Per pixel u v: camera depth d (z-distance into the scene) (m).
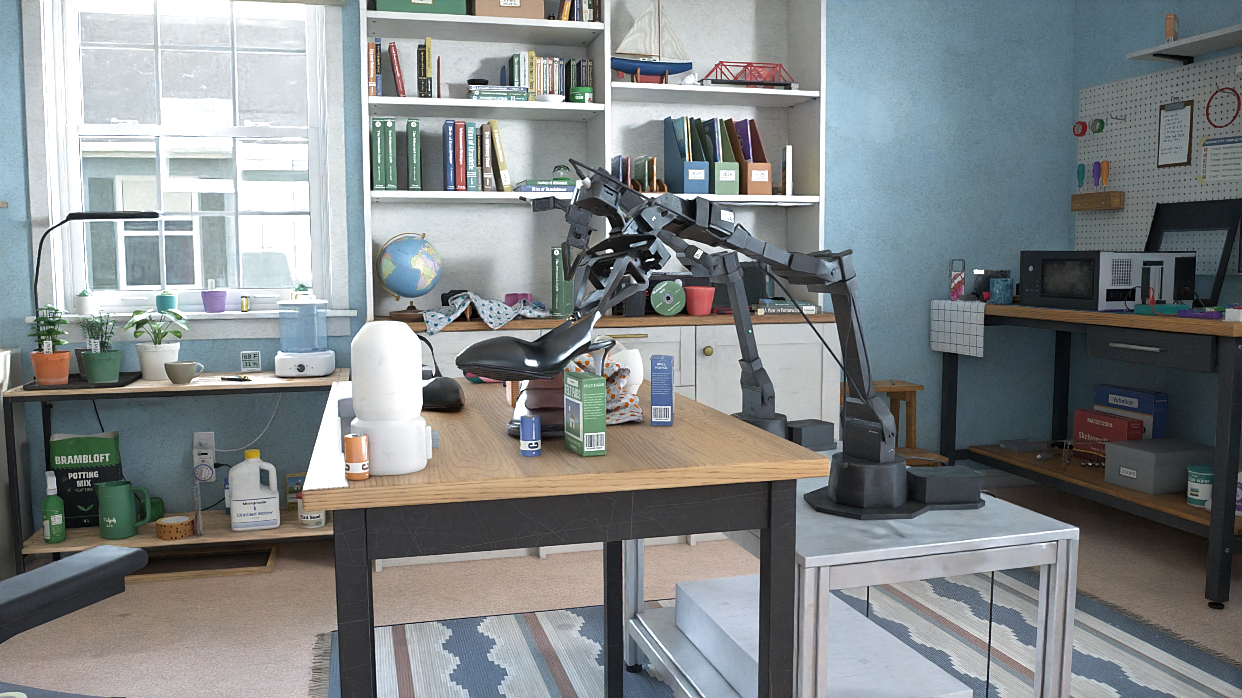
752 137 3.561
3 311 3.086
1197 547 3.218
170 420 3.251
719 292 3.569
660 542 3.334
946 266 3.957
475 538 1.106
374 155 3.088
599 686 2.210
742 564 3.111
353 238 3.350
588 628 2.561
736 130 3.498
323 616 2.662
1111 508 3.746
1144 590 2.809
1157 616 2.601
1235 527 2.702
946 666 2.296
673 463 1.140
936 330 3.879
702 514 1.175
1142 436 3.428
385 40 3.289
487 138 3.174
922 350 3.965
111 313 3.246
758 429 1.364
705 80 3.416
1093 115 3.893
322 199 3.391
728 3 3.588
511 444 1.263
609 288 1.258
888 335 3.918
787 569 1.202
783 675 1.215
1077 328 3.164
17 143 3.050
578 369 1.459
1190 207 3.427
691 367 3.236
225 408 3.294
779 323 3.323
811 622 1.366
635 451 1.213
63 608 0.896
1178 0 3.471
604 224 3.281
